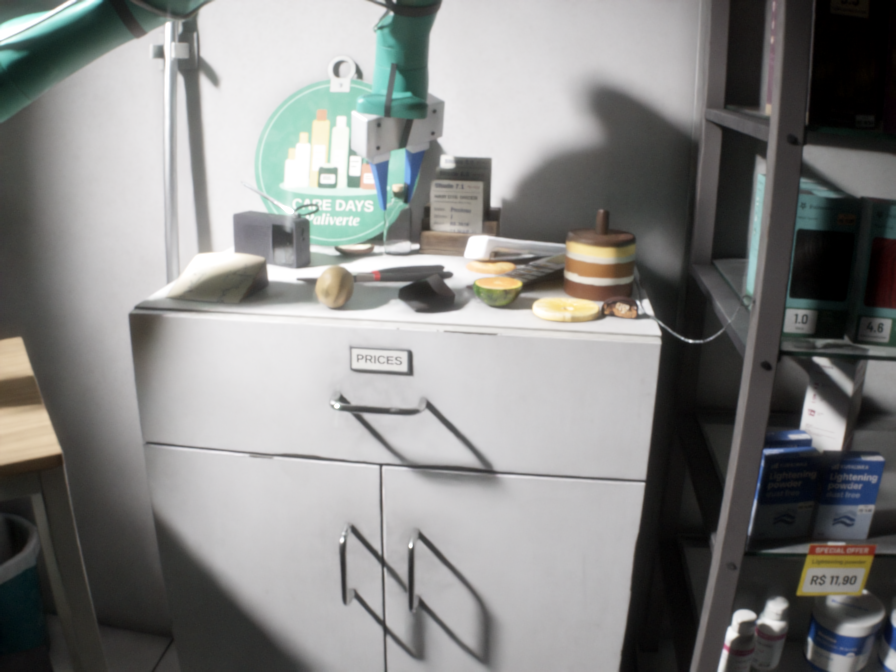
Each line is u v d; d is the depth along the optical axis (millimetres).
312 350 922
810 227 855
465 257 1172
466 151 1280
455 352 906
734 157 1229
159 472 995
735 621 1014
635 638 1514
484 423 929
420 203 1313
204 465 984
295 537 1002
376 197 1256
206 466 984
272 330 920
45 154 1347
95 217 1374
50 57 770
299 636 1051
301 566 1015
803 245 861
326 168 1260
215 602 1049
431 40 1232
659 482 1407
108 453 1519
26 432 850
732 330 948
